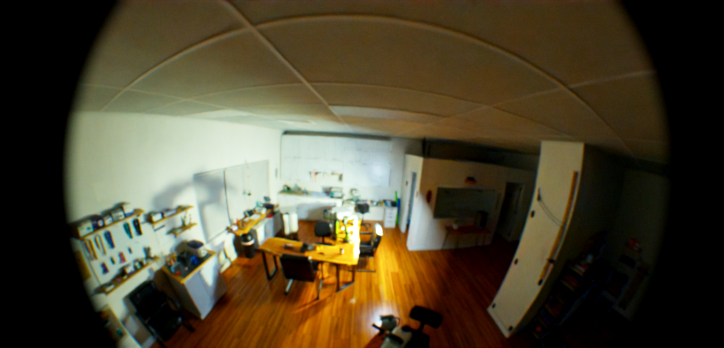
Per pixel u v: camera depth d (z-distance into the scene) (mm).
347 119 2534
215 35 335
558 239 1264
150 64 290
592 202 1157
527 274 1628
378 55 602
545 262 1385
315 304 2420
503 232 4915
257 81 854
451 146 7018
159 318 662
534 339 1202
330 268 3475
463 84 754
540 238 1577
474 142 4057
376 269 3590
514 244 4366
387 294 2834
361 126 3371
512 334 1457
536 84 497
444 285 3027
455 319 2124
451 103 1133
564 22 148
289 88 1047
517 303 1604
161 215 1327
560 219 1309
